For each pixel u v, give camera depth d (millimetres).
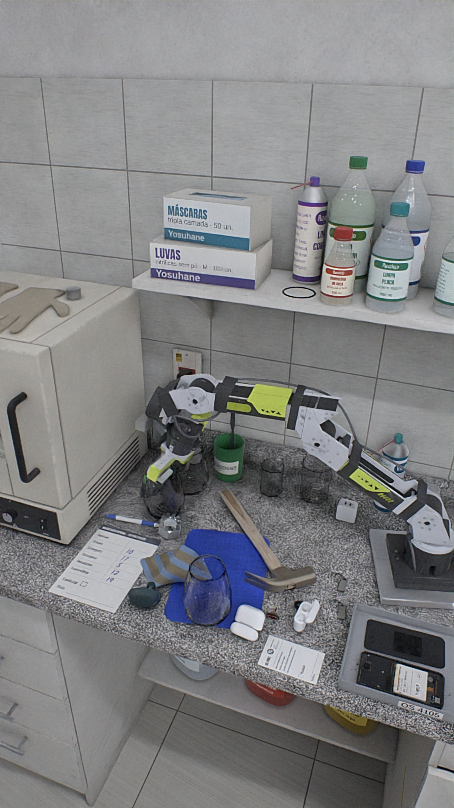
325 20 1018
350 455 1098
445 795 1008
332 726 1596
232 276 1127
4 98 1285
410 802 1108
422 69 1004
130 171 1266
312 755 1735
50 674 1278
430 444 1327
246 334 1357
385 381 1293
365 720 1535
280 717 1617
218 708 1862
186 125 1179
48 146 1304
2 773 1666
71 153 1293
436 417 1291
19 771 1673
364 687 936
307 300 1085
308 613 1048
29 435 1098
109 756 1646
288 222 1201
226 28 1078
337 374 1325
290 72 1077
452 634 1044
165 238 1158
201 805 1606
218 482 1442
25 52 1229
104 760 1614
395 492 1094
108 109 1217
